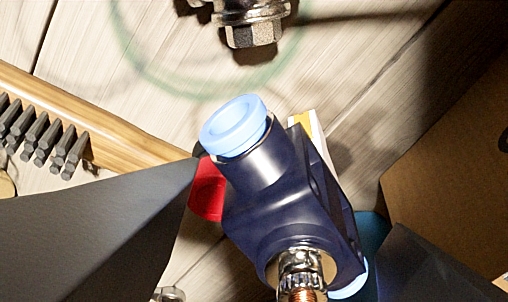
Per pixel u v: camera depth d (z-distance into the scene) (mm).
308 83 237
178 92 243
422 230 221
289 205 65
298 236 65
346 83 236
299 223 67
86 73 236
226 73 234
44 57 229
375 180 284
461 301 55
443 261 62
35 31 218
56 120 225
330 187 78
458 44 216
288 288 61
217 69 233
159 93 244
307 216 66
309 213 65
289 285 62
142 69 234
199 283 372
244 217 67
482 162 201
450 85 233
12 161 283
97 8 210
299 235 64
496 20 205
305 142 75
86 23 215
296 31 217
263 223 67
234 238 69
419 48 219
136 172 54
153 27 217
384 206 300
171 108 250
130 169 251
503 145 191
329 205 70
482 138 207
